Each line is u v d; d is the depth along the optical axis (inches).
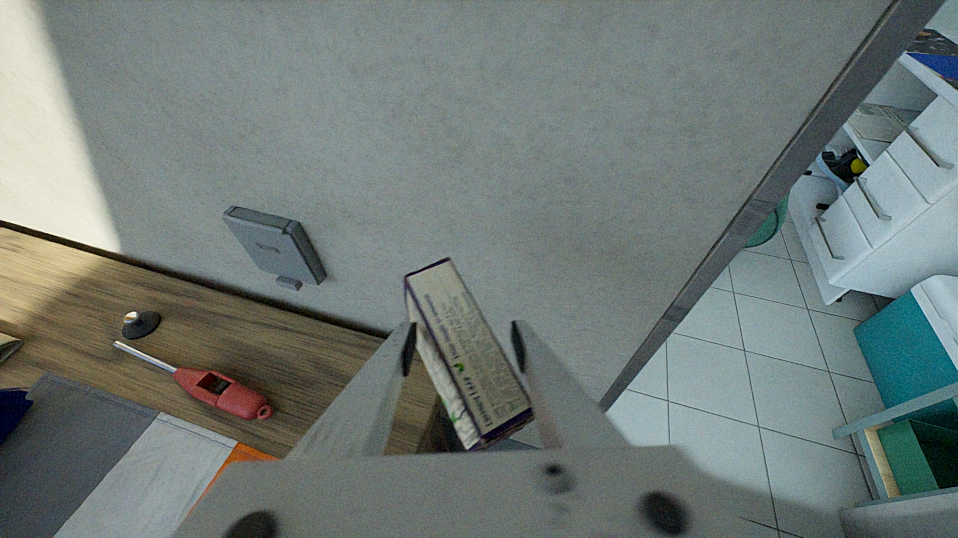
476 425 5.68
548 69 8.37
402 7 8.30
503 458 2.46
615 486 2.25
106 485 15.94
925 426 40.46
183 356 20.05
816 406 50.21
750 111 7.81
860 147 60.50
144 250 23.94
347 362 19.99
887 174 52.19
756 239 59.98
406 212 13.50
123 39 11.36
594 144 9.39
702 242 10.65
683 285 12.14
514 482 2.27
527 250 13.11
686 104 8.07
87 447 16.96
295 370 19.63
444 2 7.97
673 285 12.28
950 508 31.81
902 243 50.10
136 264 26.42
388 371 5.07
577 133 9.30
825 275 59.50
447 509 2.08
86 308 21.99
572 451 2.53
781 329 58.26
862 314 60.44
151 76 12.18
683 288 12.21
